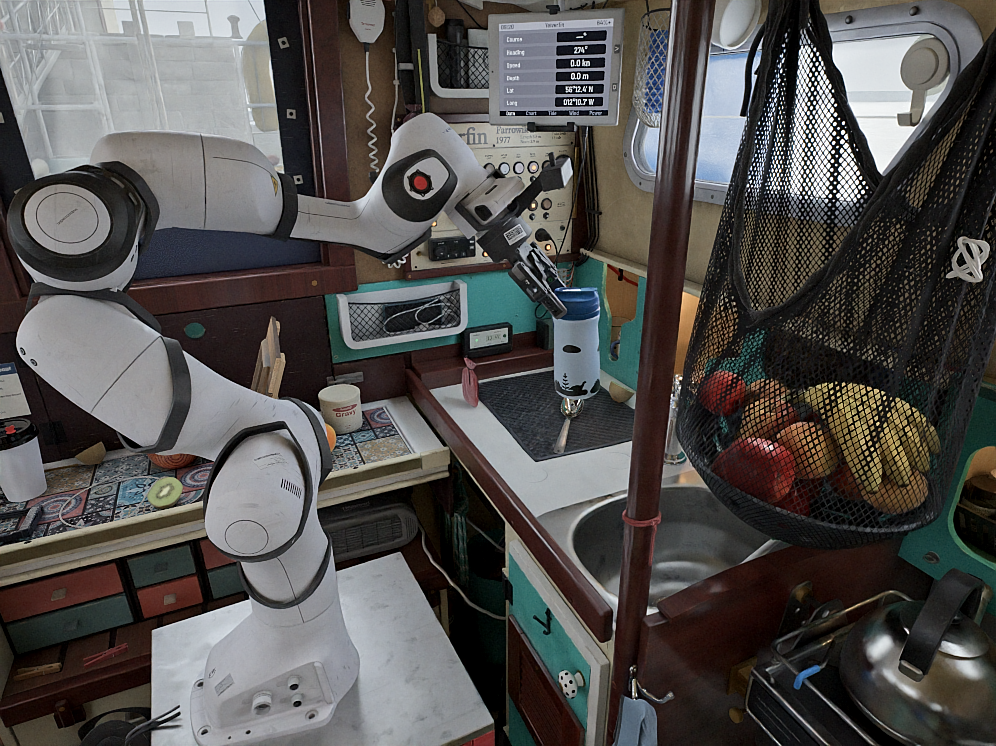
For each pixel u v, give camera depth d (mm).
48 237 575
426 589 1388
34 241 574
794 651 801
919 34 765
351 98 1279
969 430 810
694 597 767
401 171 812
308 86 1239
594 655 852
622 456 1215
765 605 831
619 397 1408
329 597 809
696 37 506
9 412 1213
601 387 1502
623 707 746
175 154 680
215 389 694
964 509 855
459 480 1405
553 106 1139
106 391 640
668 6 1107
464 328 1517
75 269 595
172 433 658
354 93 1278
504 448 1248
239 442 725
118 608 1234
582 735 915
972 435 808
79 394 639
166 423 649
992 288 576
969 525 861
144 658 1183
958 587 641
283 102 1262
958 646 652
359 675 880
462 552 1466
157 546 1113
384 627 960
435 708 830
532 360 1604
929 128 536
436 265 1467
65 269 592
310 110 1256
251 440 719
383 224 854
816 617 809
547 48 1106
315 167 1298
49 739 1160
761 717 775
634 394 1475
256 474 657
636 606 741
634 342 1459
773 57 763
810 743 707
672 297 592
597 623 809
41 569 1050
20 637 1175
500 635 1600
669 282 586
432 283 1490
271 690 794
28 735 1140
